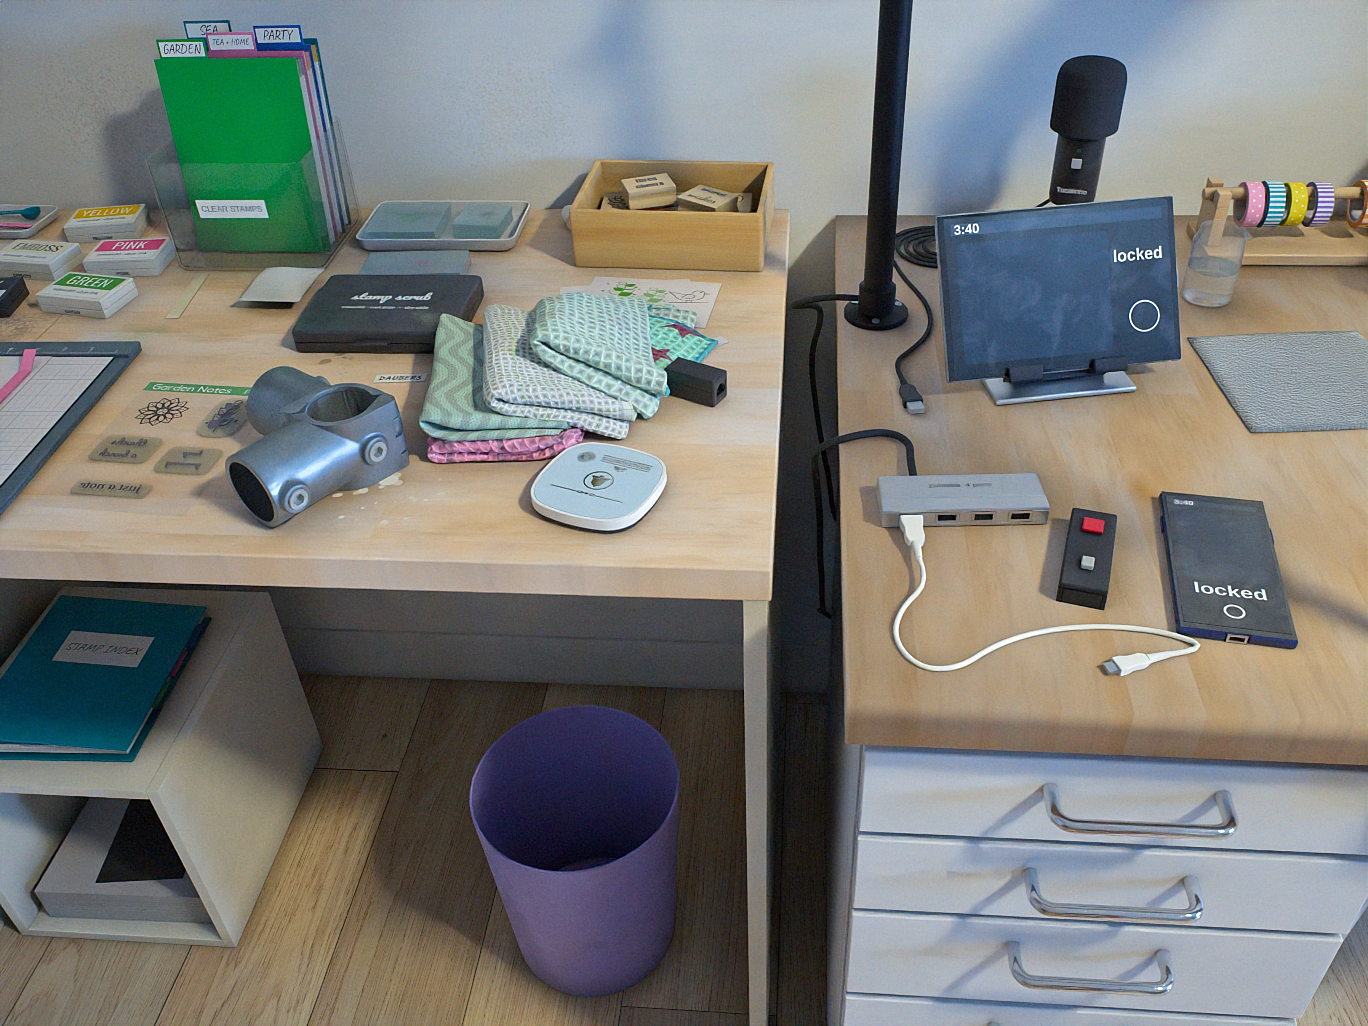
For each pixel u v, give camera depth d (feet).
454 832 5.089
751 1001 3.919
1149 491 2.821
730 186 4.025
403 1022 4.408
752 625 2.841
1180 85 3.794
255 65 3.671
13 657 4.642
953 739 2.358
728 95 3.938
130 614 4.675
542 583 2.679
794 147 4.029
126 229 4.112
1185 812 2.527
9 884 4.615
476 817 4.142
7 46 4.043
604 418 2.998
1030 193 4.059
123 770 4.160
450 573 2.685
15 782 4.135
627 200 3.897
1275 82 3.763
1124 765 2.450
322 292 3.588
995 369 3.117
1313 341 3.332
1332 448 2.933
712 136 4.029
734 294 3.636
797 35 3.798
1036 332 3.117
